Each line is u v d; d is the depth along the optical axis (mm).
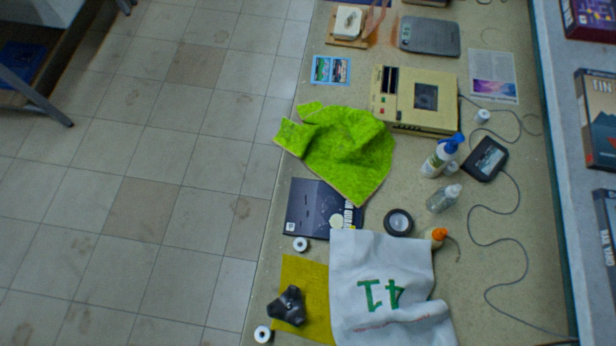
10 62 1700
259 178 1627
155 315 1384
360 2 985
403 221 688
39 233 1517
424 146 799
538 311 655
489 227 721
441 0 954
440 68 892
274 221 725
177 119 1758
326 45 922
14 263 1465
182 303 1402
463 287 673
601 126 458
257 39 1978
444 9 978
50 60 1727
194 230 1525
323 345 631
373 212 734
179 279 1440
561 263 696
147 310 1391
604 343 366
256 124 1747
